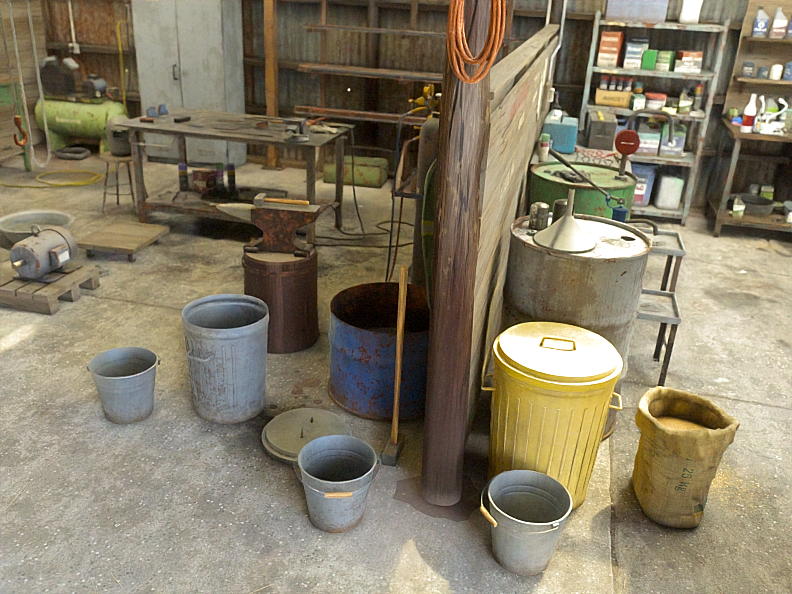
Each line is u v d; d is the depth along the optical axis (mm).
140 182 5223
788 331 4337
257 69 7223
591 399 2507
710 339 4183
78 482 2764
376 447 3064
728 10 6020
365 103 6941
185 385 3442
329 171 6835
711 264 5348
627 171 4121
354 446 2688
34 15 7297
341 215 5627
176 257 4948
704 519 2747
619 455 3097
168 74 6844
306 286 3725
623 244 2993
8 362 3557
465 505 2749
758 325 4395
